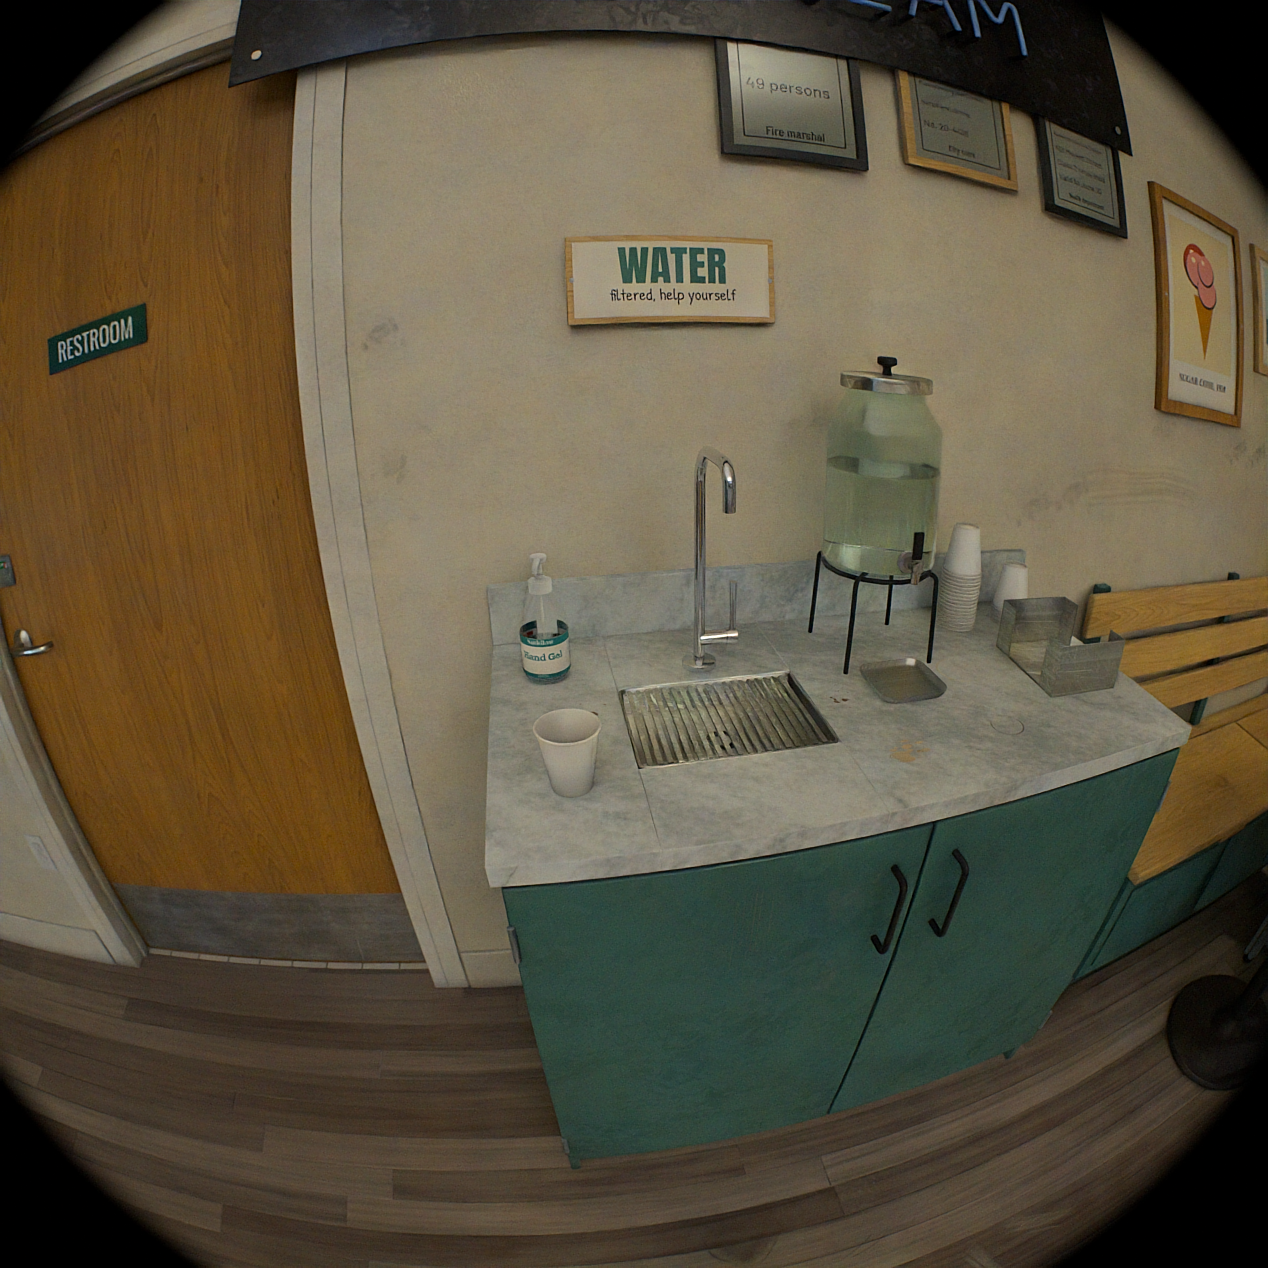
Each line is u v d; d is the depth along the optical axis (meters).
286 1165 0.993
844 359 1.089
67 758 1.240
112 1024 1.220
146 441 1.028
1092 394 1.166
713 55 0.847
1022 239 1.023
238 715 1.265
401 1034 1.390
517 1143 1.136
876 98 0.896
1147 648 1.372
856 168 0.927
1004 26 0.788
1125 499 1.275
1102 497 1.264
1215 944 1.280
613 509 1.142
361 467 1.054
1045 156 0.923
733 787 0.801
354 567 1.109
